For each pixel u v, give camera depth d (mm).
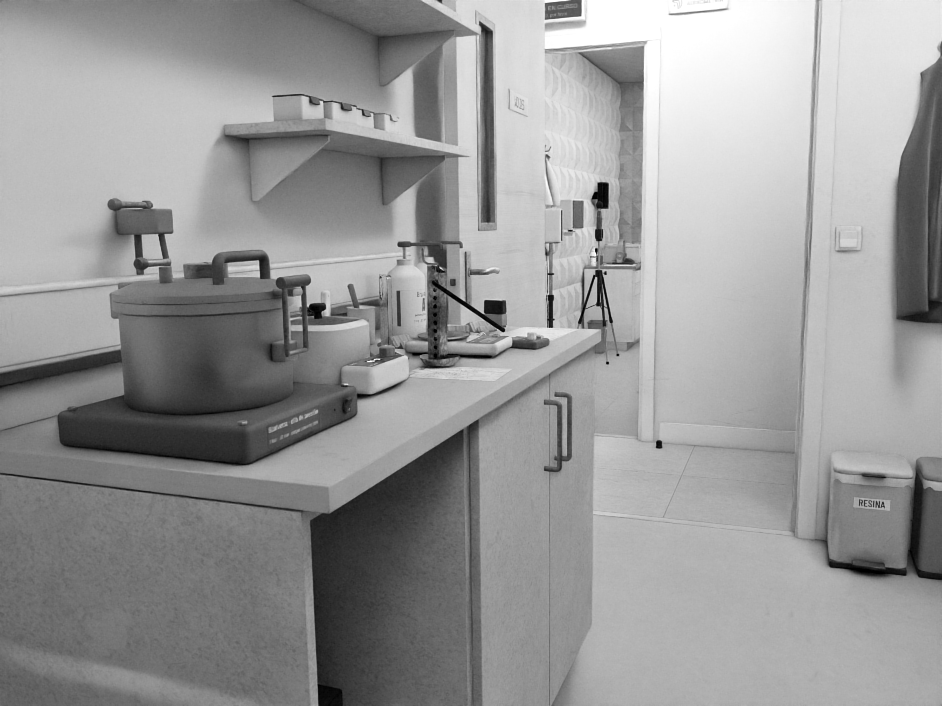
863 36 2837
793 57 4030
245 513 935
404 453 1066
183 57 1483
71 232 1269
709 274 4312
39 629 1078
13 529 1068
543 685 1819
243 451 967
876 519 2796
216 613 971
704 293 4334
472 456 1381
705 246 4299
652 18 4228
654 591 2708
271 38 1727
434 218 2548
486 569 1433
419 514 1408
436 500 1393
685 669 2235
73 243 1273
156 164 1432
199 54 1522
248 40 1655
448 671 1433
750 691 2126
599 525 3302
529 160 3058
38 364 1162
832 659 2273
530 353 1772
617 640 2395
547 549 1803
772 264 4199
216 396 1035
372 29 2067
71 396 1264
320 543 1487
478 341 1742
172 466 974
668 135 4283
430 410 1247
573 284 7531
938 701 2067
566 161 7049
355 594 1476
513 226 2890
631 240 9277
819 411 3048
